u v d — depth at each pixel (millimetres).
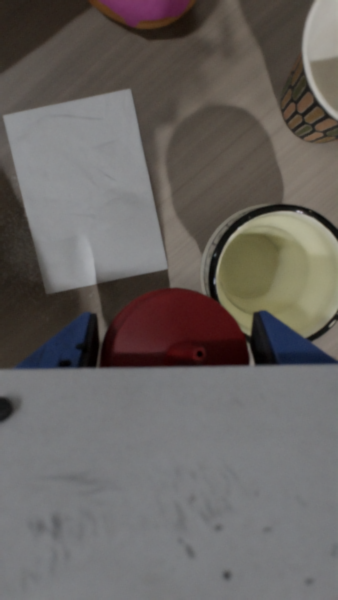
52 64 335
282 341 143
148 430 84
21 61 334
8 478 75
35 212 347
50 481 75
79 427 85
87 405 90
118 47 335
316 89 239
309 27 235
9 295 358
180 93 341
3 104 338
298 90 280
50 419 86
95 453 80
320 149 349
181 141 345
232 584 61
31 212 347
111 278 356
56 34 332
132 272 355
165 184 349
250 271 354
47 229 349
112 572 63
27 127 338
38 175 343
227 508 71
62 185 345
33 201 346
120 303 361
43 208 347
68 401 90
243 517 70
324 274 273
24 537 67
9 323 361
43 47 333
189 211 353
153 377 97
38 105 339
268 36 337
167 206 352
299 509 71
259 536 67
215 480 75
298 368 100
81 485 74
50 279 354
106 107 338
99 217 349
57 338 144
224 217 354
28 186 344
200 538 67
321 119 275
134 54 336
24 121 338
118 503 72
